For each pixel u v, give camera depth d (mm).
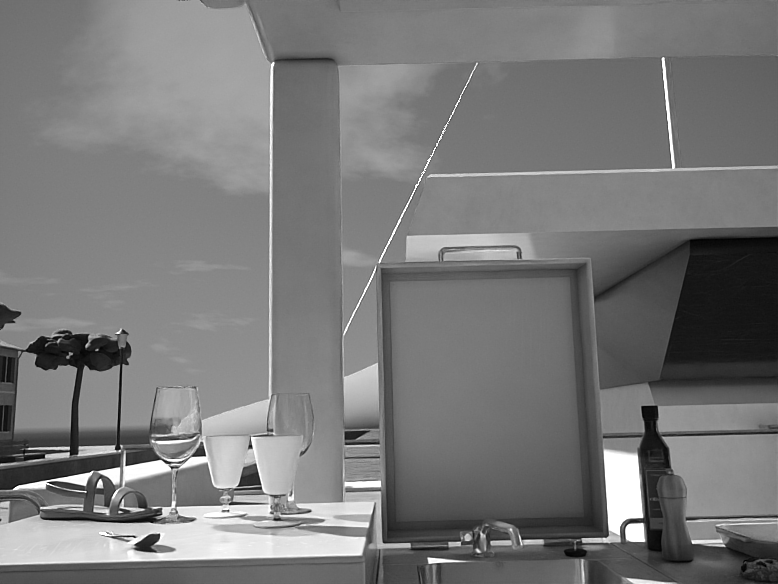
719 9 1684
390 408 1628
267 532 1130
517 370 1638
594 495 1571
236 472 1346
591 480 1592
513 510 1595
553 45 1829
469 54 1864
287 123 1825
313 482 1670
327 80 1846
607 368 4761
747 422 3731
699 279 3876
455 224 3850
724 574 1202
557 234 3877
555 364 1640
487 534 1410
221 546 1013
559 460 1610
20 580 920
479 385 1633
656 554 1384
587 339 1596
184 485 4987
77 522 1305
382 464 1527
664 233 3916
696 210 3874
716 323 3799
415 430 1620
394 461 1610
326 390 1707
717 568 1248
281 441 1195
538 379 1635
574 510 1594
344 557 925
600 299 5709
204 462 5684
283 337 1730
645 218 3855
